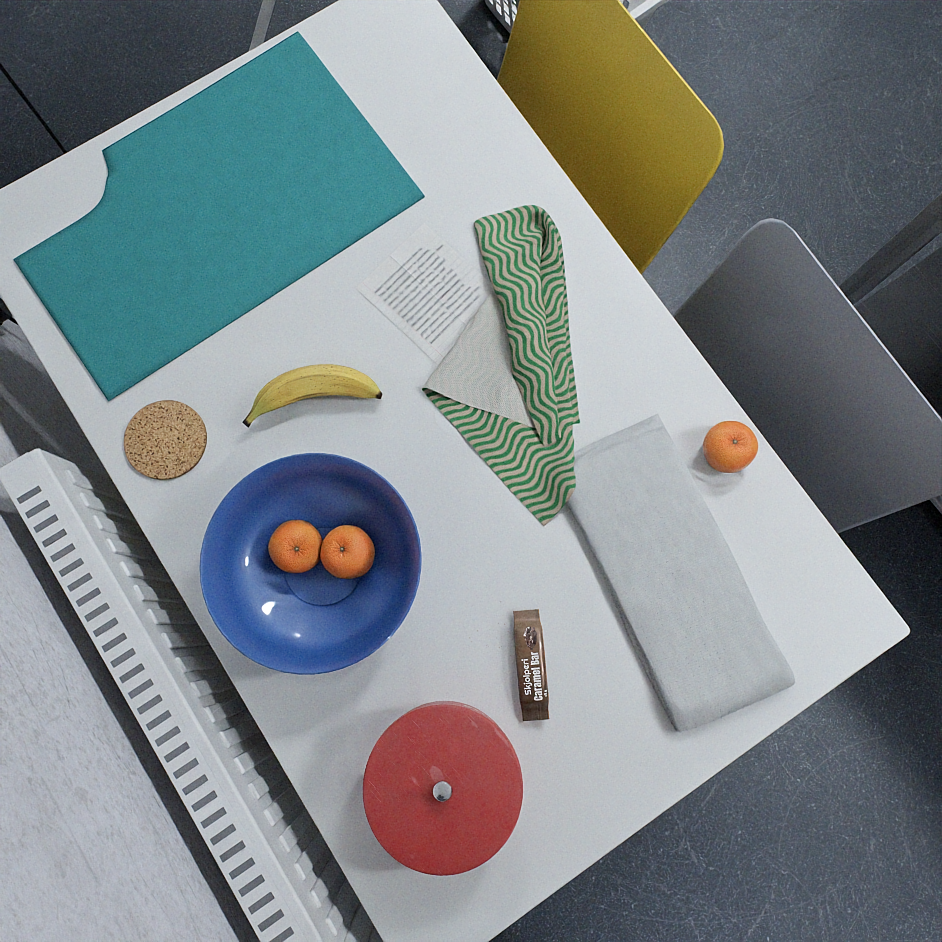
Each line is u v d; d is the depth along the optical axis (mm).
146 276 1025
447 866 829
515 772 847
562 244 1040
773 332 1043
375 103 1077
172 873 817
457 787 842
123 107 1886
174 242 1035
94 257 1029
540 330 986
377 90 1080
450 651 941
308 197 1048
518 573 959
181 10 1936
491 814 838
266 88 1077
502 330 1009
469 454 986
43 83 1896
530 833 904
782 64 1917
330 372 968
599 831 905
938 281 1566
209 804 861
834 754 1620
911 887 1575
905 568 1692
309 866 915
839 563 963
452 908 889
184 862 852
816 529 971
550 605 952
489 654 941
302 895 859
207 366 1006
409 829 835
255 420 993
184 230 1038
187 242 1035
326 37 1095
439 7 1105
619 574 942
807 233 1835
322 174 1054
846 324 942
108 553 936
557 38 1116
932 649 1660
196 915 812
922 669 1653
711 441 949
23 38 1918
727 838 1589
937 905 1569
